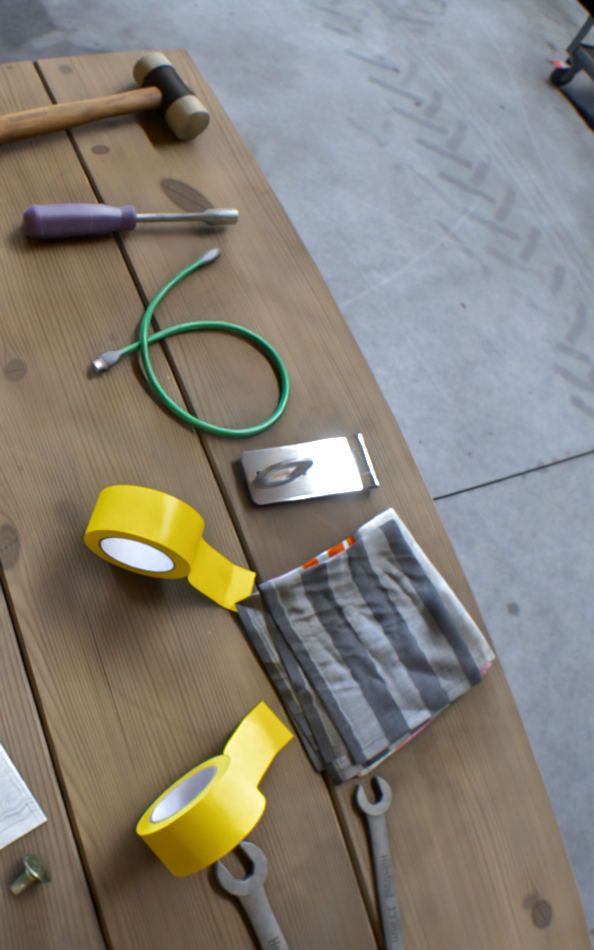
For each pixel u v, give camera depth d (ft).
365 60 6.689
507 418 5.231
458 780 1.561
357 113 6.345
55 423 1.813
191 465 1.796
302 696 1.590
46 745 1.558
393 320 5.465
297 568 1.675
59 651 1.621
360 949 1.424
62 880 1.454
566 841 4.140
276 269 2.033
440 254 5.770
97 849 1.479
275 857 1.488
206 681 1.615
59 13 6.555
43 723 1.573
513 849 1.508
